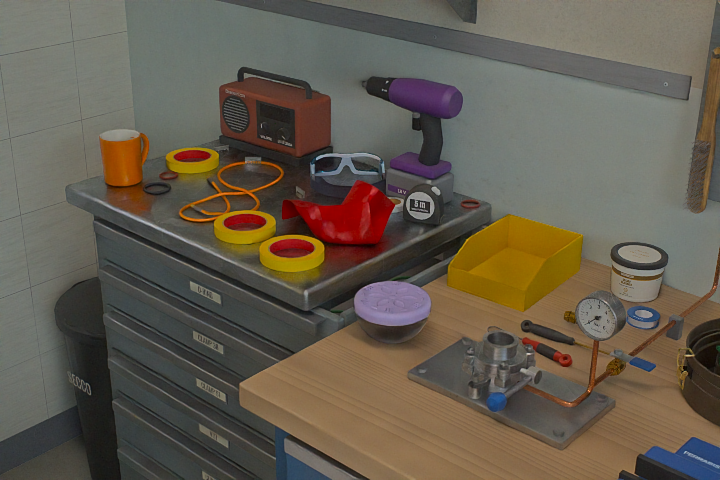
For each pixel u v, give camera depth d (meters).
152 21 2.514
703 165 1.591
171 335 1.967
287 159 2.140
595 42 1.712
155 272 1.938
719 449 1.166
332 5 2.091
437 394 1.437
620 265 1.684
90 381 2.461
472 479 1.263
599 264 1.831
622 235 1.790
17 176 2.480
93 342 2.380
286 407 1.404
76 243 2.668
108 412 2.486
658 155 1.696
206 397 1.950
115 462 2.558
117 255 2.013
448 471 1.277
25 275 2.578
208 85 2.442
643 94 1.681
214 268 1.761
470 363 1.425
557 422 1.356
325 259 1.722
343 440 1.336
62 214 2.609
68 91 2.519
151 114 2.636
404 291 1.580
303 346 1.699
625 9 1.657
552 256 1.696
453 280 1.733
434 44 1.936
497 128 1.903
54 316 2.682
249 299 1.717
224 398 1.907
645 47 1.653
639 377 1.484
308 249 1.750
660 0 1.612
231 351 1.846
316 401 1.418
